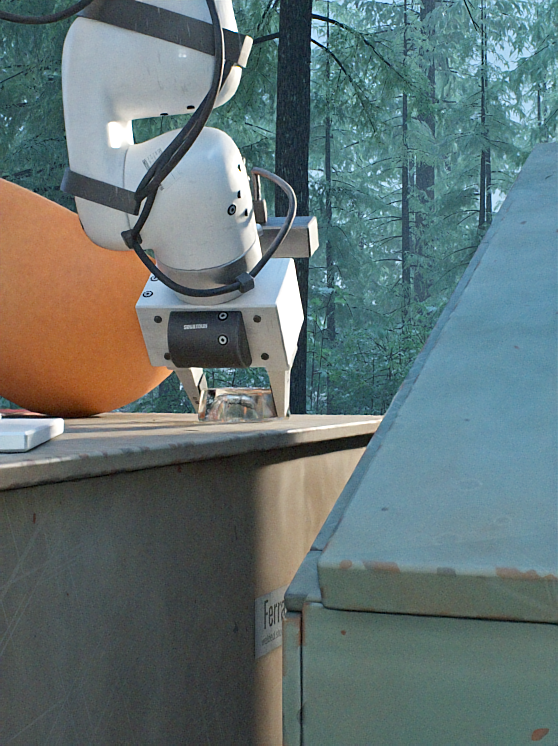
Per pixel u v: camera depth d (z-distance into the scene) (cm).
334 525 53.5
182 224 87.2
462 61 2047.5
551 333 63.5
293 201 92.8
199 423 96.7
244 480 80.6
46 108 1330.4
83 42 85.8
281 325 92.3
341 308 2084.9
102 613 62.5
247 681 81.0
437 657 46.9
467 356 62.3
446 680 46.8
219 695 76.6
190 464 72.6
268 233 98.5
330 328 2145.6
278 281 93.3
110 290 102.8
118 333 104.3
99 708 62.1
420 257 2432.9
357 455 104.5
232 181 86.7
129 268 103.0
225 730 77.4
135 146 88.7
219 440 73.7
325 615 48.4
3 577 54.0
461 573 44.6
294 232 97.9
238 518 79.6
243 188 88.2
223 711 77.2
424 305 1895.6
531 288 70.0
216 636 76.2
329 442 97.3
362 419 106.0
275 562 85.9
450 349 63.5
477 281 72.3
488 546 45.6
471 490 49.7
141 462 64.0
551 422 54.2
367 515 49.0
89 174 86.9
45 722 57.2
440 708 46.8
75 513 60.0
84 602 60.8
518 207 85.0
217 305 92.2
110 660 63.3
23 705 55.5
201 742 74.0
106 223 87.8
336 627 48.3
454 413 56.4
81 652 60.5
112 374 106.5
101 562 62.4
